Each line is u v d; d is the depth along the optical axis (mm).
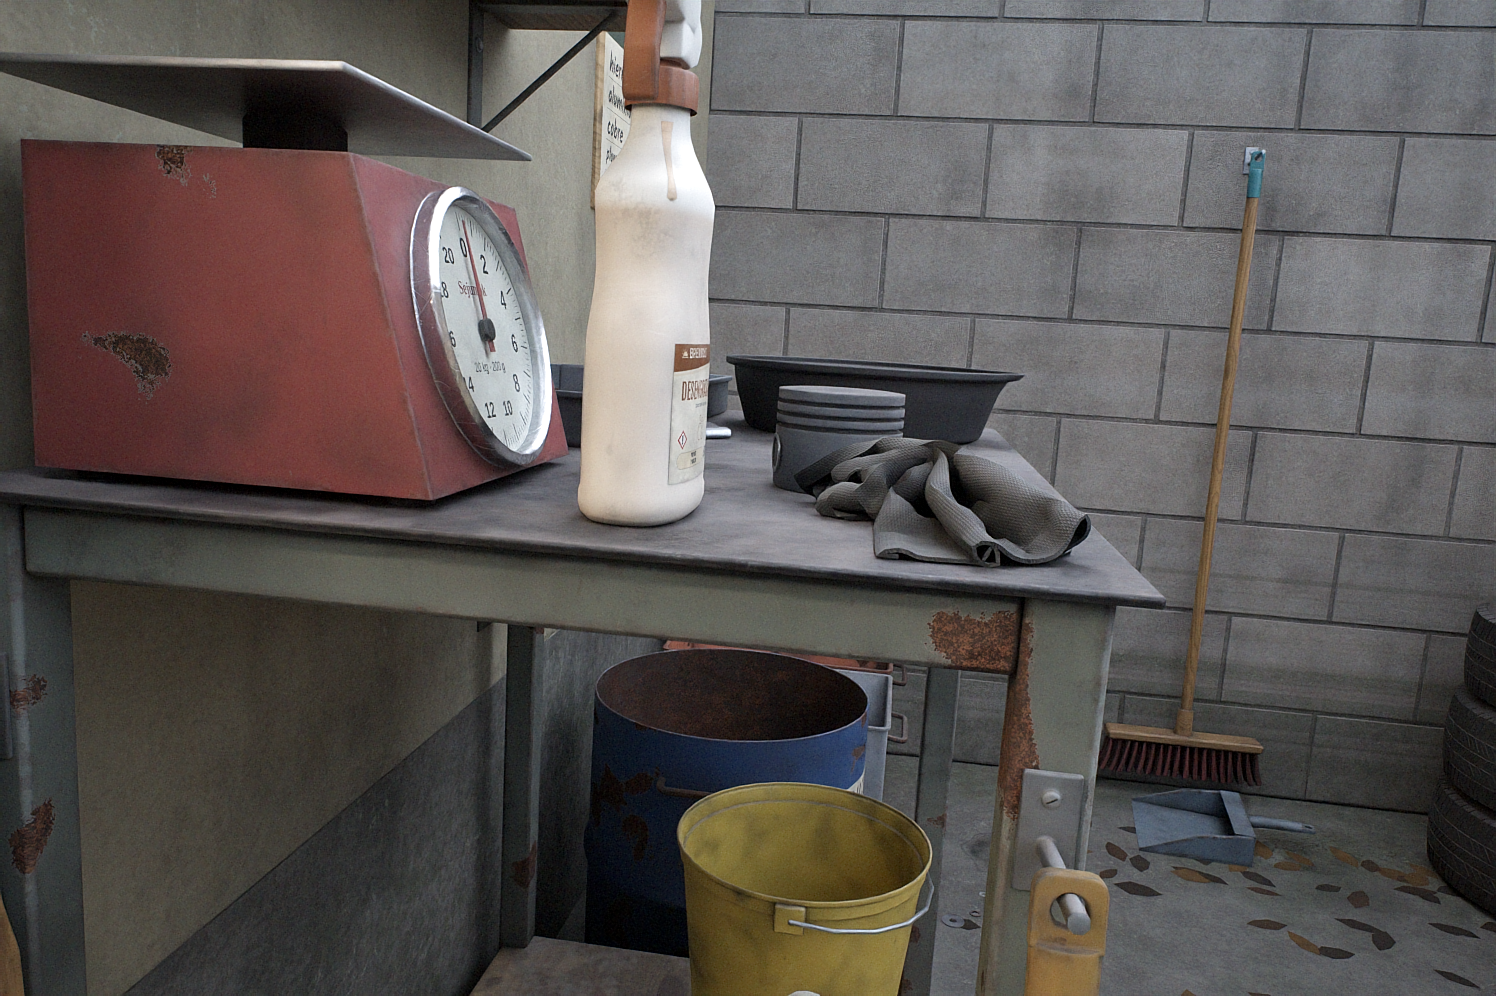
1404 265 2145
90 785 635
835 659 2317
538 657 1253
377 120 554
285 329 479
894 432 616
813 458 602
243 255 476
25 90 548
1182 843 2027
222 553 475
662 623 450
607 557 434
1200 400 2241
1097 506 2303
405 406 476
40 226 489
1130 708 2357
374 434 480
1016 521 477
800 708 1670
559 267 1406
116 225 483
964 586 413
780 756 1327
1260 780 2261
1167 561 2299
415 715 1078
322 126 556
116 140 613
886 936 994
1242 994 1604
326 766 910
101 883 651
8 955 501
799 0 2242
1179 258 2206
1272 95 2135
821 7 2236
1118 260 2224
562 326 1438
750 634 445
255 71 453
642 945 1386
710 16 2235
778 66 2267
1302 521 2247
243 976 808
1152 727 2319
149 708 681
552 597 455
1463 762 1945
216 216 476
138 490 494
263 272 476
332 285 472
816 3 2236
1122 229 2214
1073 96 2190
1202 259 2200
